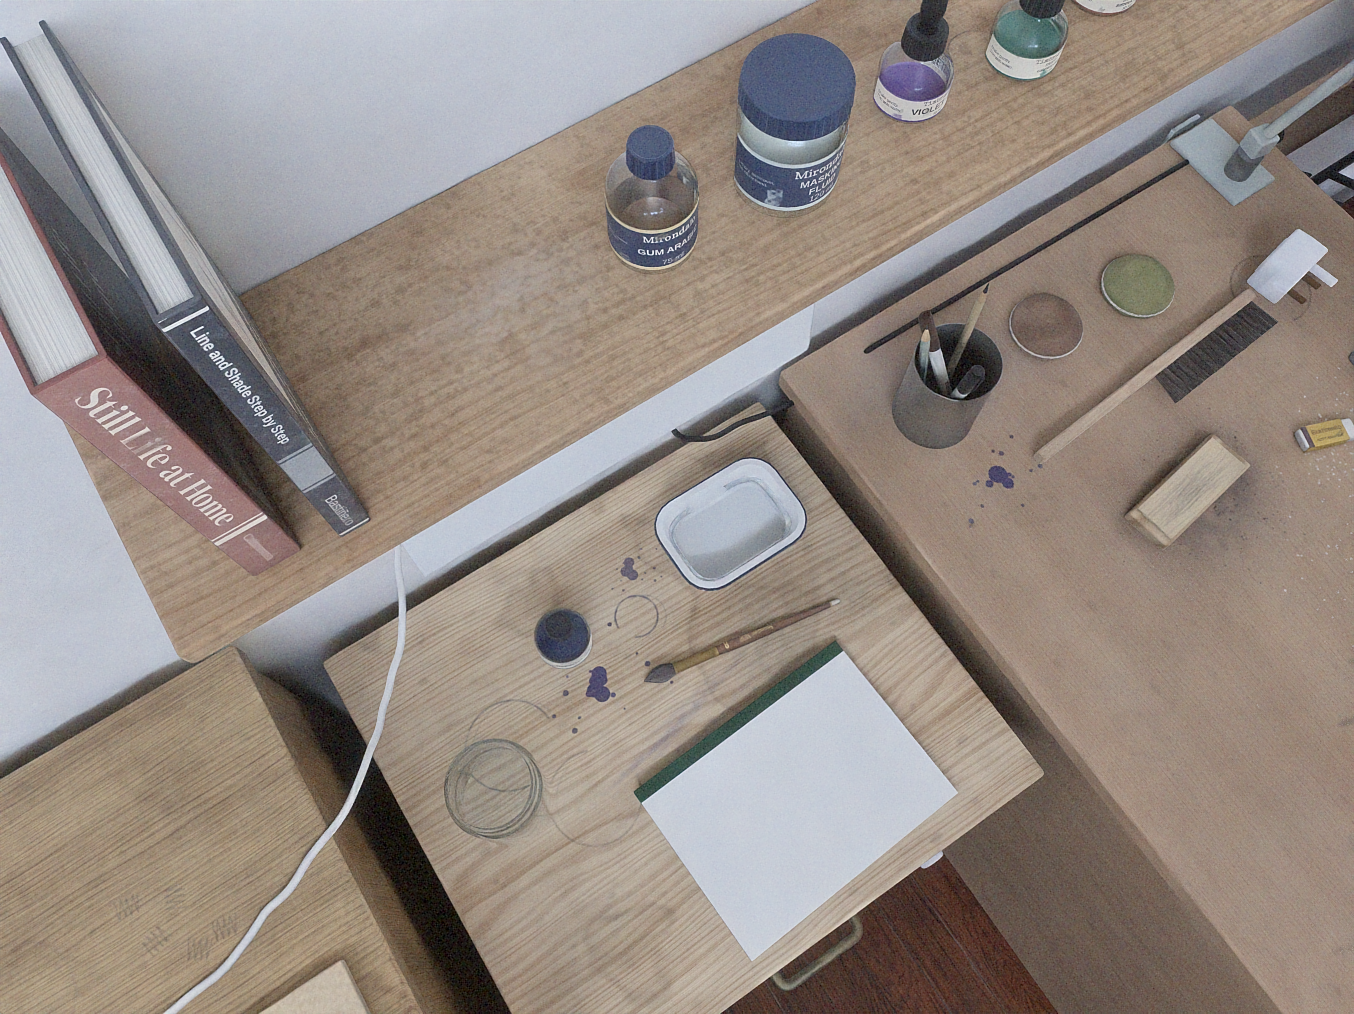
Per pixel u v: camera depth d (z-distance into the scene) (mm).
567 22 548
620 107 616
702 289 570
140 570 511
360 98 511
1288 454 1016
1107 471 1010
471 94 550
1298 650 945
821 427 1031
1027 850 1204
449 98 544
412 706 966
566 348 556
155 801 799
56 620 724
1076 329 1044
